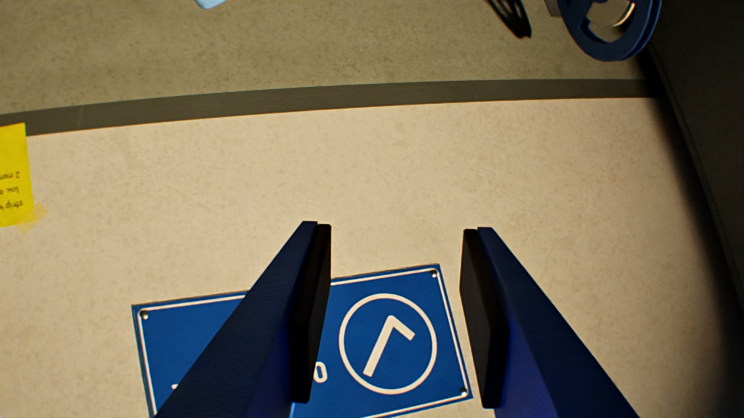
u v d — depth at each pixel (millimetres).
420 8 731
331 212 616
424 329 599
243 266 575
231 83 633
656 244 713
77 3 616
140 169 578
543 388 56
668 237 722
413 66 699
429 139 673
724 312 711
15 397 481
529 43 760
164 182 581
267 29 665
